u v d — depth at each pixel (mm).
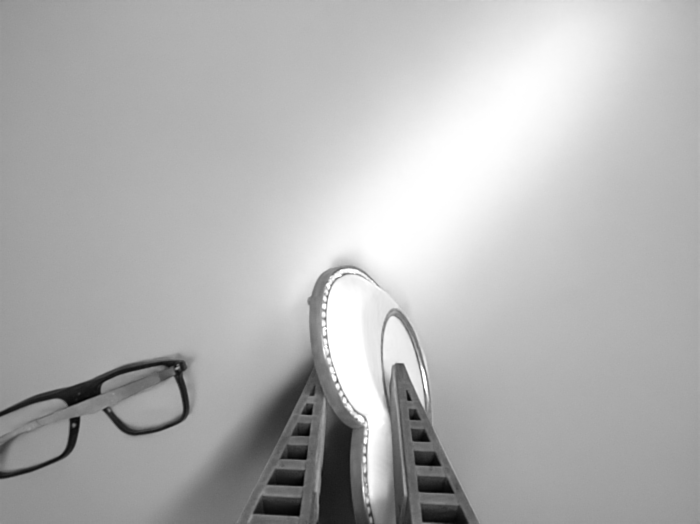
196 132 278
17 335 284
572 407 278
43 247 282
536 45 272
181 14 276
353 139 276
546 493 280
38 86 280
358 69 275
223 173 278
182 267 281
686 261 274
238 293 280
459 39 273
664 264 274
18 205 282
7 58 279
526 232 275
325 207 278
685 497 278
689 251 274
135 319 282
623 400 277
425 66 274
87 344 283
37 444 286
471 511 135
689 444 277
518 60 273
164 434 284
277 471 146
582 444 278
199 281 281
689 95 271
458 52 273
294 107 276
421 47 274
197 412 283
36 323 284
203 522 285
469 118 274
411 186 276
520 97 273
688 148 272
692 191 273
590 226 274
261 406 282
